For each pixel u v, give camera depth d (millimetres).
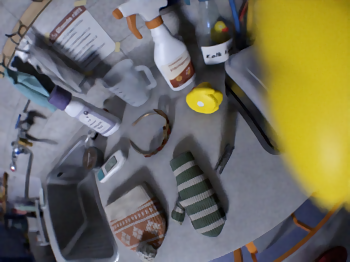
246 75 182
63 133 463
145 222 249
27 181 275
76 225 518
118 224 267
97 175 339
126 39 328
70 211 545
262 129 190
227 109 297
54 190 527
